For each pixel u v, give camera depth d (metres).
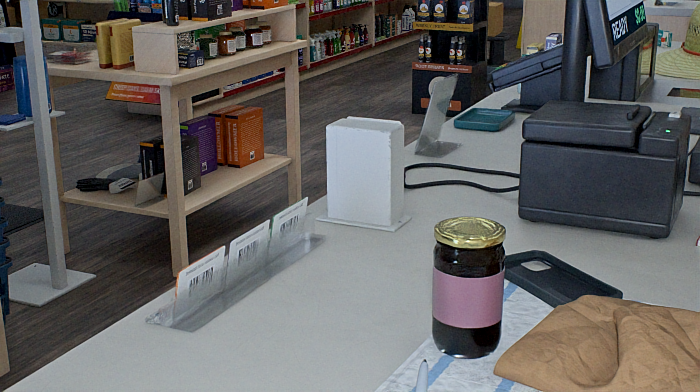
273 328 0.946
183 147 3.594
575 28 1.526
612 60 1.371
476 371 0.848
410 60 8.172
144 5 5.957
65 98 6.689
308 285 1.052
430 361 0.867
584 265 1.103
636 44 1.544
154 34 3.248
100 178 3.780
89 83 7.240
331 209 1.261
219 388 0.830
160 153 3.625
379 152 1.205
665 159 1.142
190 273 0.958
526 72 1.870
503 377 0.827
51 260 3.317
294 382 0.840
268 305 1.000
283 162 4.104
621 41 1.432
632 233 1.187
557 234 1.206
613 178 1.176
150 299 3.285
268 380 0.843
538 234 1.207
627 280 1.059
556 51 1.840
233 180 3.841
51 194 3.237
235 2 3.727
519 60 1.899
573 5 1.518
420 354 0.881
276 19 4.004
